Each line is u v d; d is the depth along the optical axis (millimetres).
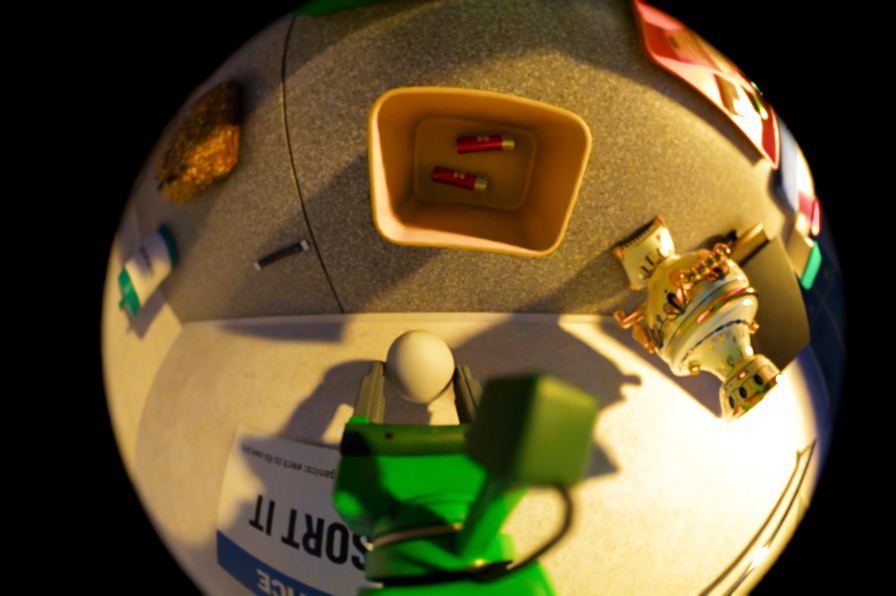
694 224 193
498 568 59
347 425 104
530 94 121
